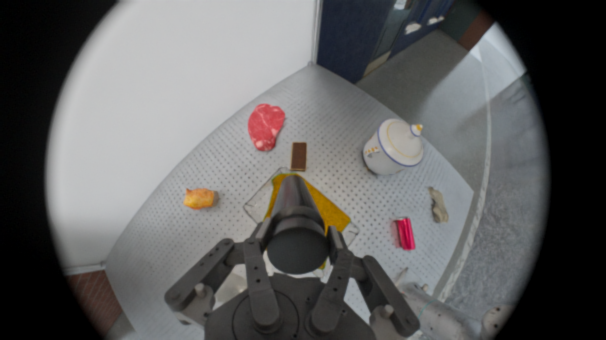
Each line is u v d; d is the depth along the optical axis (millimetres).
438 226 472
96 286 430
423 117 1595
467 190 514
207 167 553
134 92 252
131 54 184
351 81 1595
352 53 1098
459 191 514
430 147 582
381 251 455
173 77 319
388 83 1773
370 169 511
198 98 439
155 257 437
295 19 446
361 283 88
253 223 489
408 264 435
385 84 1762
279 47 521
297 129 602
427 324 229
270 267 445
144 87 268
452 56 2444
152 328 331
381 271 79
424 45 2419
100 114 200
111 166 301
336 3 540
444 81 1932
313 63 729
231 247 90
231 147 579
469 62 2531
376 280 72
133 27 143
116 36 126
